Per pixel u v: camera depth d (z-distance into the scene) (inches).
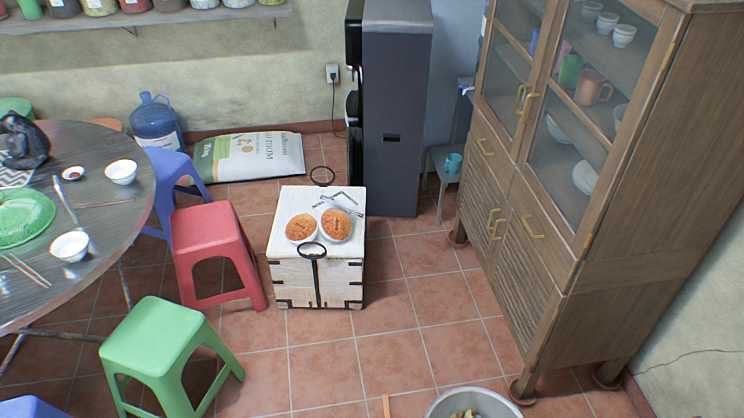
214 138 123.11
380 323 88.87
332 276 84.44
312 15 112.25
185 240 78.97
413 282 96.03
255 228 106.34
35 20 94.42
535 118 61.50
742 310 55.60
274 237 83.27
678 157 46.74
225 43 112.90
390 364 82.82
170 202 92.90
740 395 57.00
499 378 81.20
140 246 101.81
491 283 83.47
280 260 81.71
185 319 67.80
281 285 86.21
